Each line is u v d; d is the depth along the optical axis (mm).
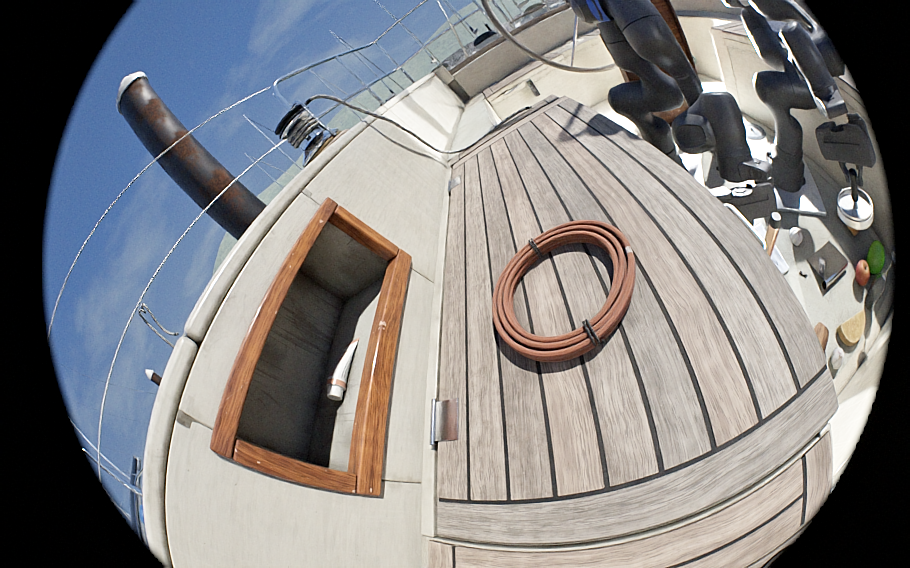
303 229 355
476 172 745
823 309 191
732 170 303
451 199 736
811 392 59
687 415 156
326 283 545
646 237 292
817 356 68
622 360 233
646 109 568
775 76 187
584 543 139
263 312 243
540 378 284
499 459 245
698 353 180
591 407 226
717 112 271
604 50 1130
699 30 615
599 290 300
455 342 402
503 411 285
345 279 536
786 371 96
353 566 136
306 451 337
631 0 257
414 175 729
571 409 237
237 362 191
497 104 1454
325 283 545
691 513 94
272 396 342
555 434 230
